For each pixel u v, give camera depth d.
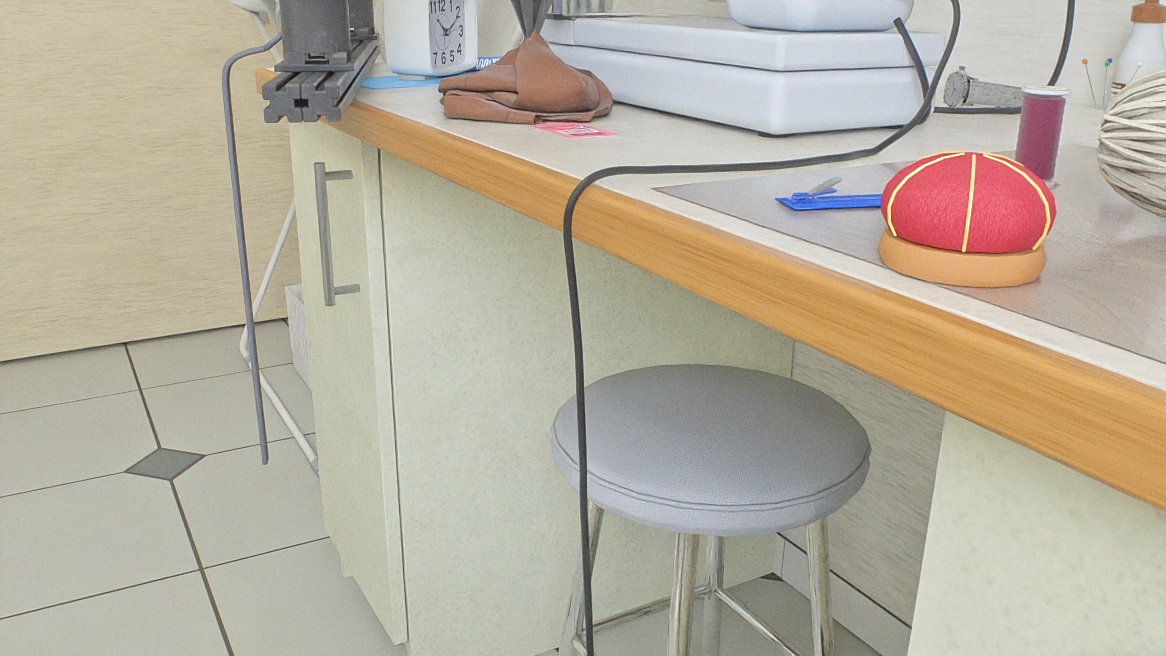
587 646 0.621
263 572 1.512
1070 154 0.671
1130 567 0.325
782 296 0.410
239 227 0.936
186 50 2.287
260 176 2.460
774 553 1.513
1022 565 0.365
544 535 1.279
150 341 2.459
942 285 0.375
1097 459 0.292
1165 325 0.334
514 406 1.195
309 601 1.443
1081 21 0.945
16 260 2.239
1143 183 0.449
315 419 1.406
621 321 1.237
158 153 2.325
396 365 1.101
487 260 1.118
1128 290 0.372
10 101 2.138
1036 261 0.376
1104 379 0.290
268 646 1.343
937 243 0.373
